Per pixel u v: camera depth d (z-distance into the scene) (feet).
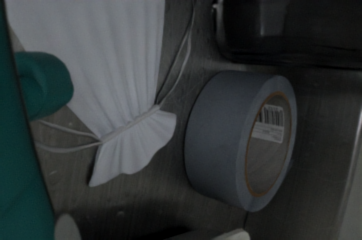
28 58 0.326
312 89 1.094
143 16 0.641
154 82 0.702
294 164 1.108
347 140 1.009
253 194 0.845
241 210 1.155
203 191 0.870
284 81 0.878
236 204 0.821
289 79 1.147
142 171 0.728
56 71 0.356
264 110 0.999
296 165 1.104
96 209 0.641
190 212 0.904
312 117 1.087
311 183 1.066
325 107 1.063
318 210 1.042
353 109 1.006
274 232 1.123
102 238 0.665
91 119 0.591
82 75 0.558
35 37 0.480
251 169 1.007
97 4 0.555
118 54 0.612
